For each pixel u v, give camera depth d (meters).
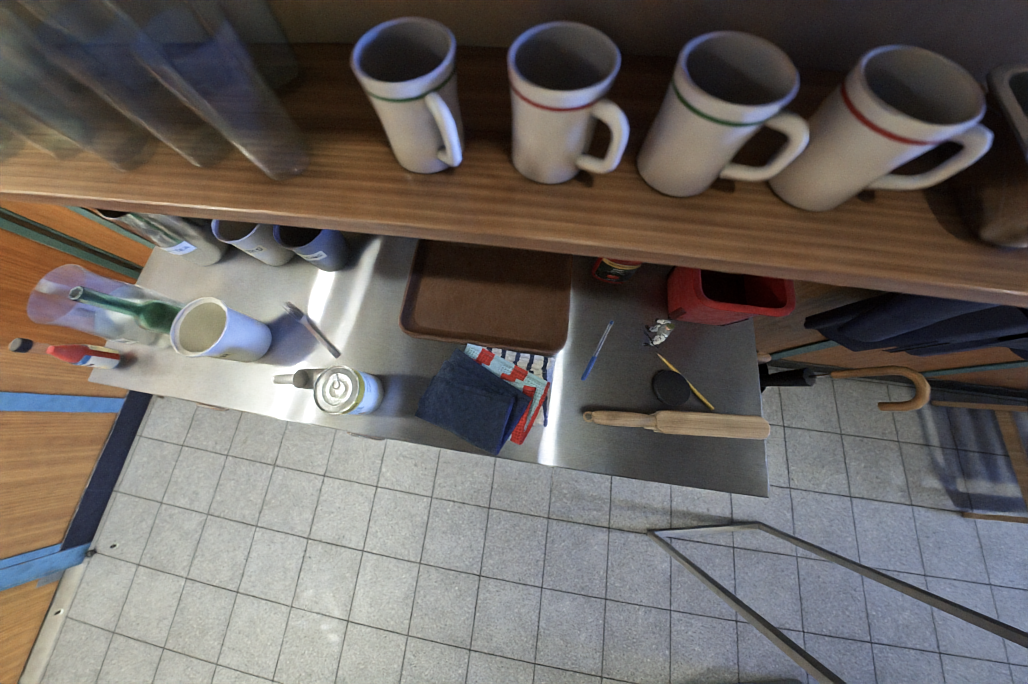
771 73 0.226
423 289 0.689
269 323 0.711
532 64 0.259
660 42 0.344
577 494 1.364
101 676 1.229
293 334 0.700
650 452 0.589
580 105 0.223
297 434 1.501
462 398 0.596
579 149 0.271
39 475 1.207
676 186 0.281
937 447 1.335
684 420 0.536
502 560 1.301
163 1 0.369
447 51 0.253
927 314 0.551
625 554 1.284
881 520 1.264
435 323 0.664
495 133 0.330
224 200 0.323
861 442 1.360
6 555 1.132
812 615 1.181
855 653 1.135
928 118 0.224
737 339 0.645
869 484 1.308
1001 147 0.243
